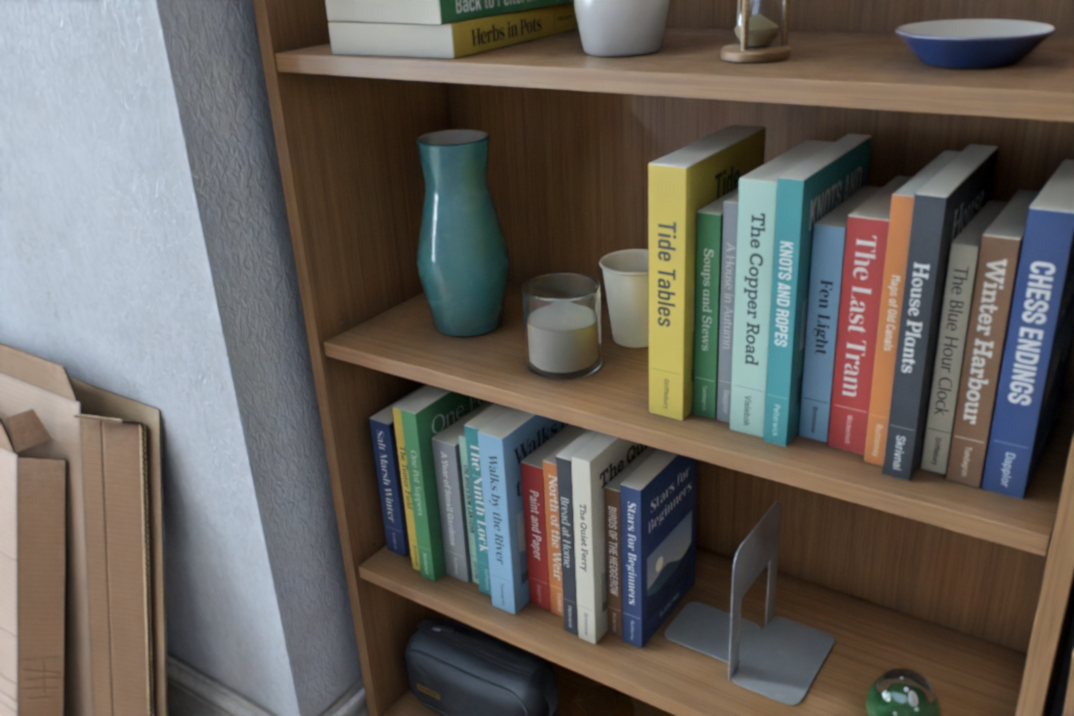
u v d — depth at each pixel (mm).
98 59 1002
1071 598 815
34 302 1280
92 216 1121
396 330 1143
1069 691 753
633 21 821
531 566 1146
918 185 746
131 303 1144
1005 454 760
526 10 964
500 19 930
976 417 763
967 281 735
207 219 1014
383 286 1192
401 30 901
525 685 1249
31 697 1308
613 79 780
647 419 916
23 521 1255
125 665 1302
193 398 1145
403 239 1205
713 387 897
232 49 998
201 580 1306
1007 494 771
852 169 854
